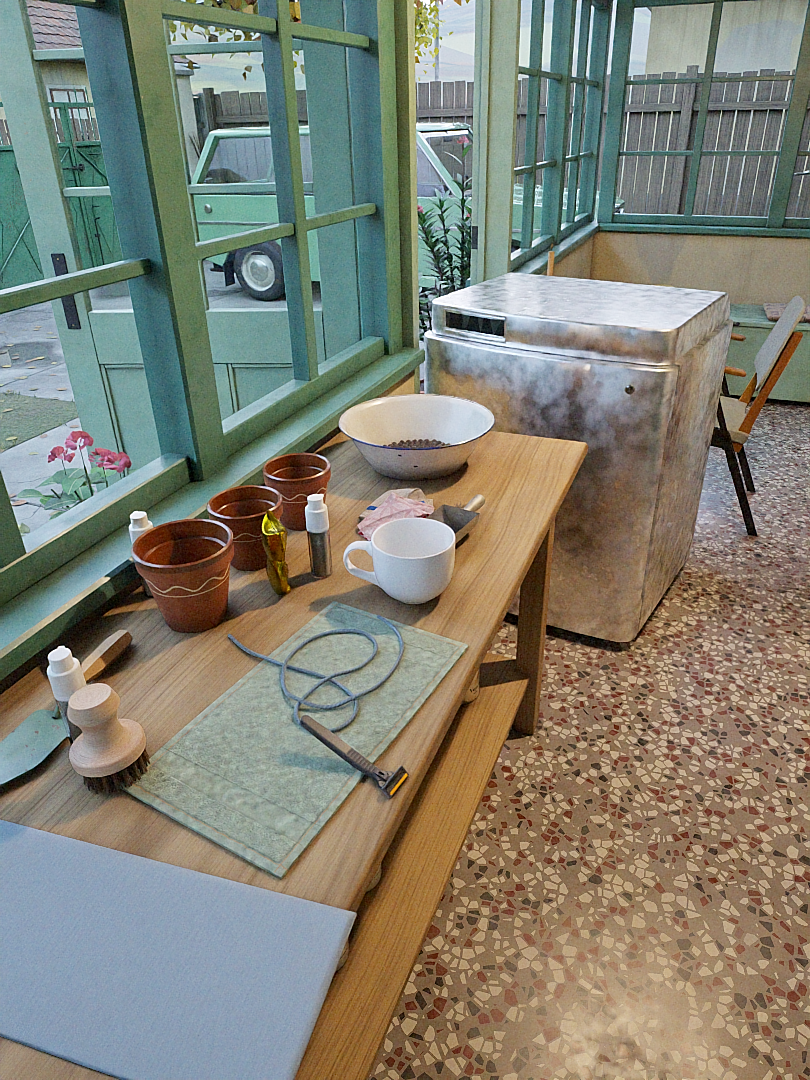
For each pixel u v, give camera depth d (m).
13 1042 0.595
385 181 1.882
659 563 2.300
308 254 1.639
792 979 1.412
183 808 0.794
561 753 1.934
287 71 1.451
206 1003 0.618
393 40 1.790
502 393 2.094
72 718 0.783
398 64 1.827
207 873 0.729
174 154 1.173
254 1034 0.595
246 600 1.146
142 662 1.019
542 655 1.903
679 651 2.289
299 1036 0.593
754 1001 1.379
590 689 2.147
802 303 2.641
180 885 0.714
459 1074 1.286
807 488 3.252
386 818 0.782
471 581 1.179
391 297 2.032
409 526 1.164
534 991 1.407
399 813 0.795
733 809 1.764
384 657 1.011
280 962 0.646
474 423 1.603
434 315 2.185
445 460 1.464
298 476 1.375
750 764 1.885
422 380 3.941
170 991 0.627
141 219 1.175
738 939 1.485
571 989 1.408
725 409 2.937
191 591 1.025
